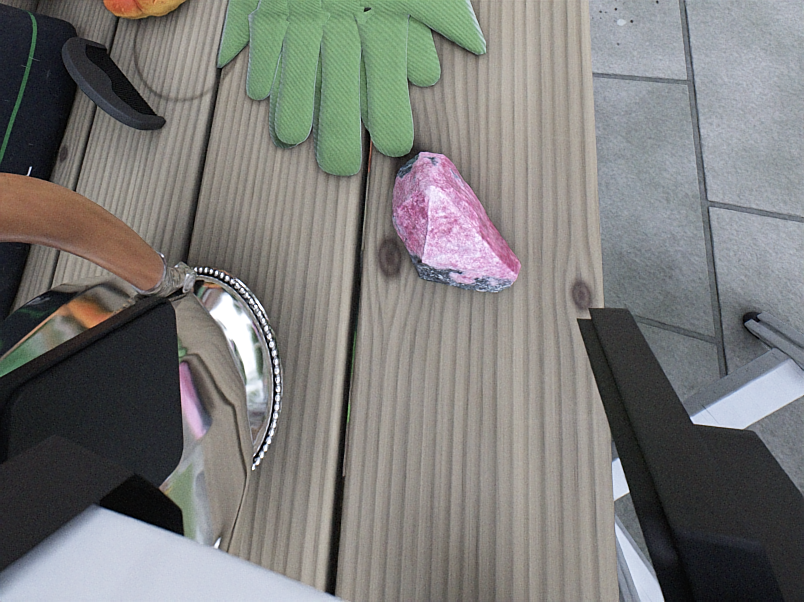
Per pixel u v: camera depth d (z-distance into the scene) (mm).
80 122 306
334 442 188
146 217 260
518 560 154
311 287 210
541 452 160
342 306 202
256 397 192
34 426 67
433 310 187
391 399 183
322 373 197
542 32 202
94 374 77
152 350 89
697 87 816
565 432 159
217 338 164
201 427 132
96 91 248
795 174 729
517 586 152
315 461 188
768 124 761
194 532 117
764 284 707
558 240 176
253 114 251
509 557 155
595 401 158
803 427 648
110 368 80
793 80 765
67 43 279
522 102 196
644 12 886
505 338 174
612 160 836
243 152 246
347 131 220
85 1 343
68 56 264
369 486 178
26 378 69
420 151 208
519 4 209
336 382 194
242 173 243
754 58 795
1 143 264
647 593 577
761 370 599
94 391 76
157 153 271
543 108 192
